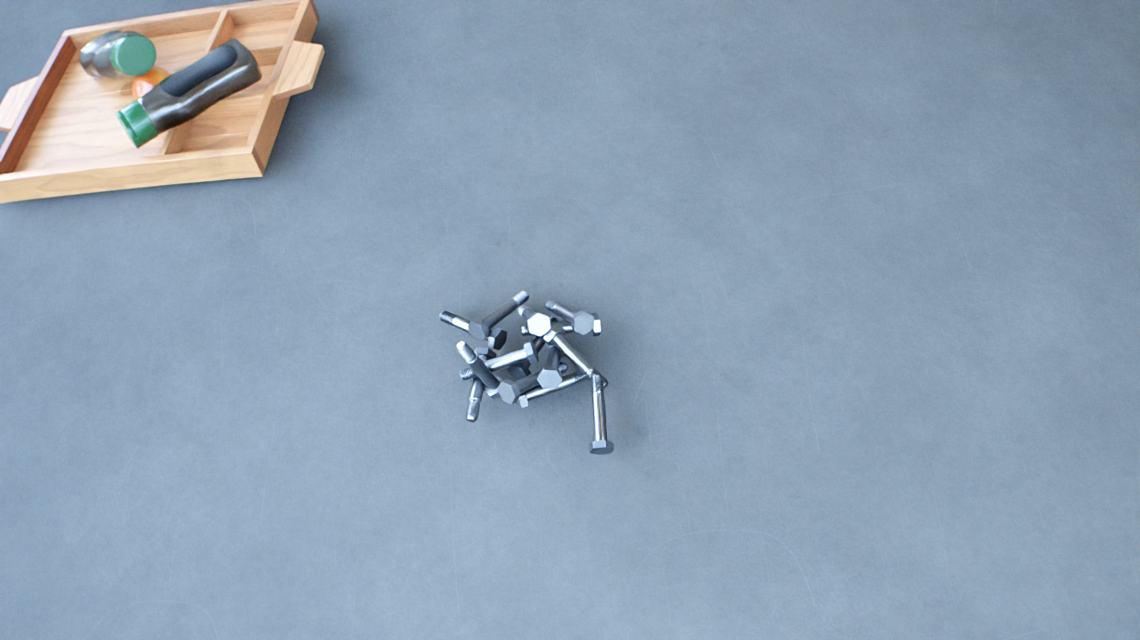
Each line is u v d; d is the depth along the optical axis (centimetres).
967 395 104.5
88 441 111.8
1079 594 93.7
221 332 117.0
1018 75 125.8
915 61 128.1
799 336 109.5
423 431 108.2
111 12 151.5
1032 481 99.4
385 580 100.8
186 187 129.1
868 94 125.7
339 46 139.4
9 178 126.8
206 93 124.0
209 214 126.2
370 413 109.8
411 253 119.6
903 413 104.2
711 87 128.3
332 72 136.7
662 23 135.1
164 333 117.9
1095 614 92.6
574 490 103.5
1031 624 92.8
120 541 105.4
